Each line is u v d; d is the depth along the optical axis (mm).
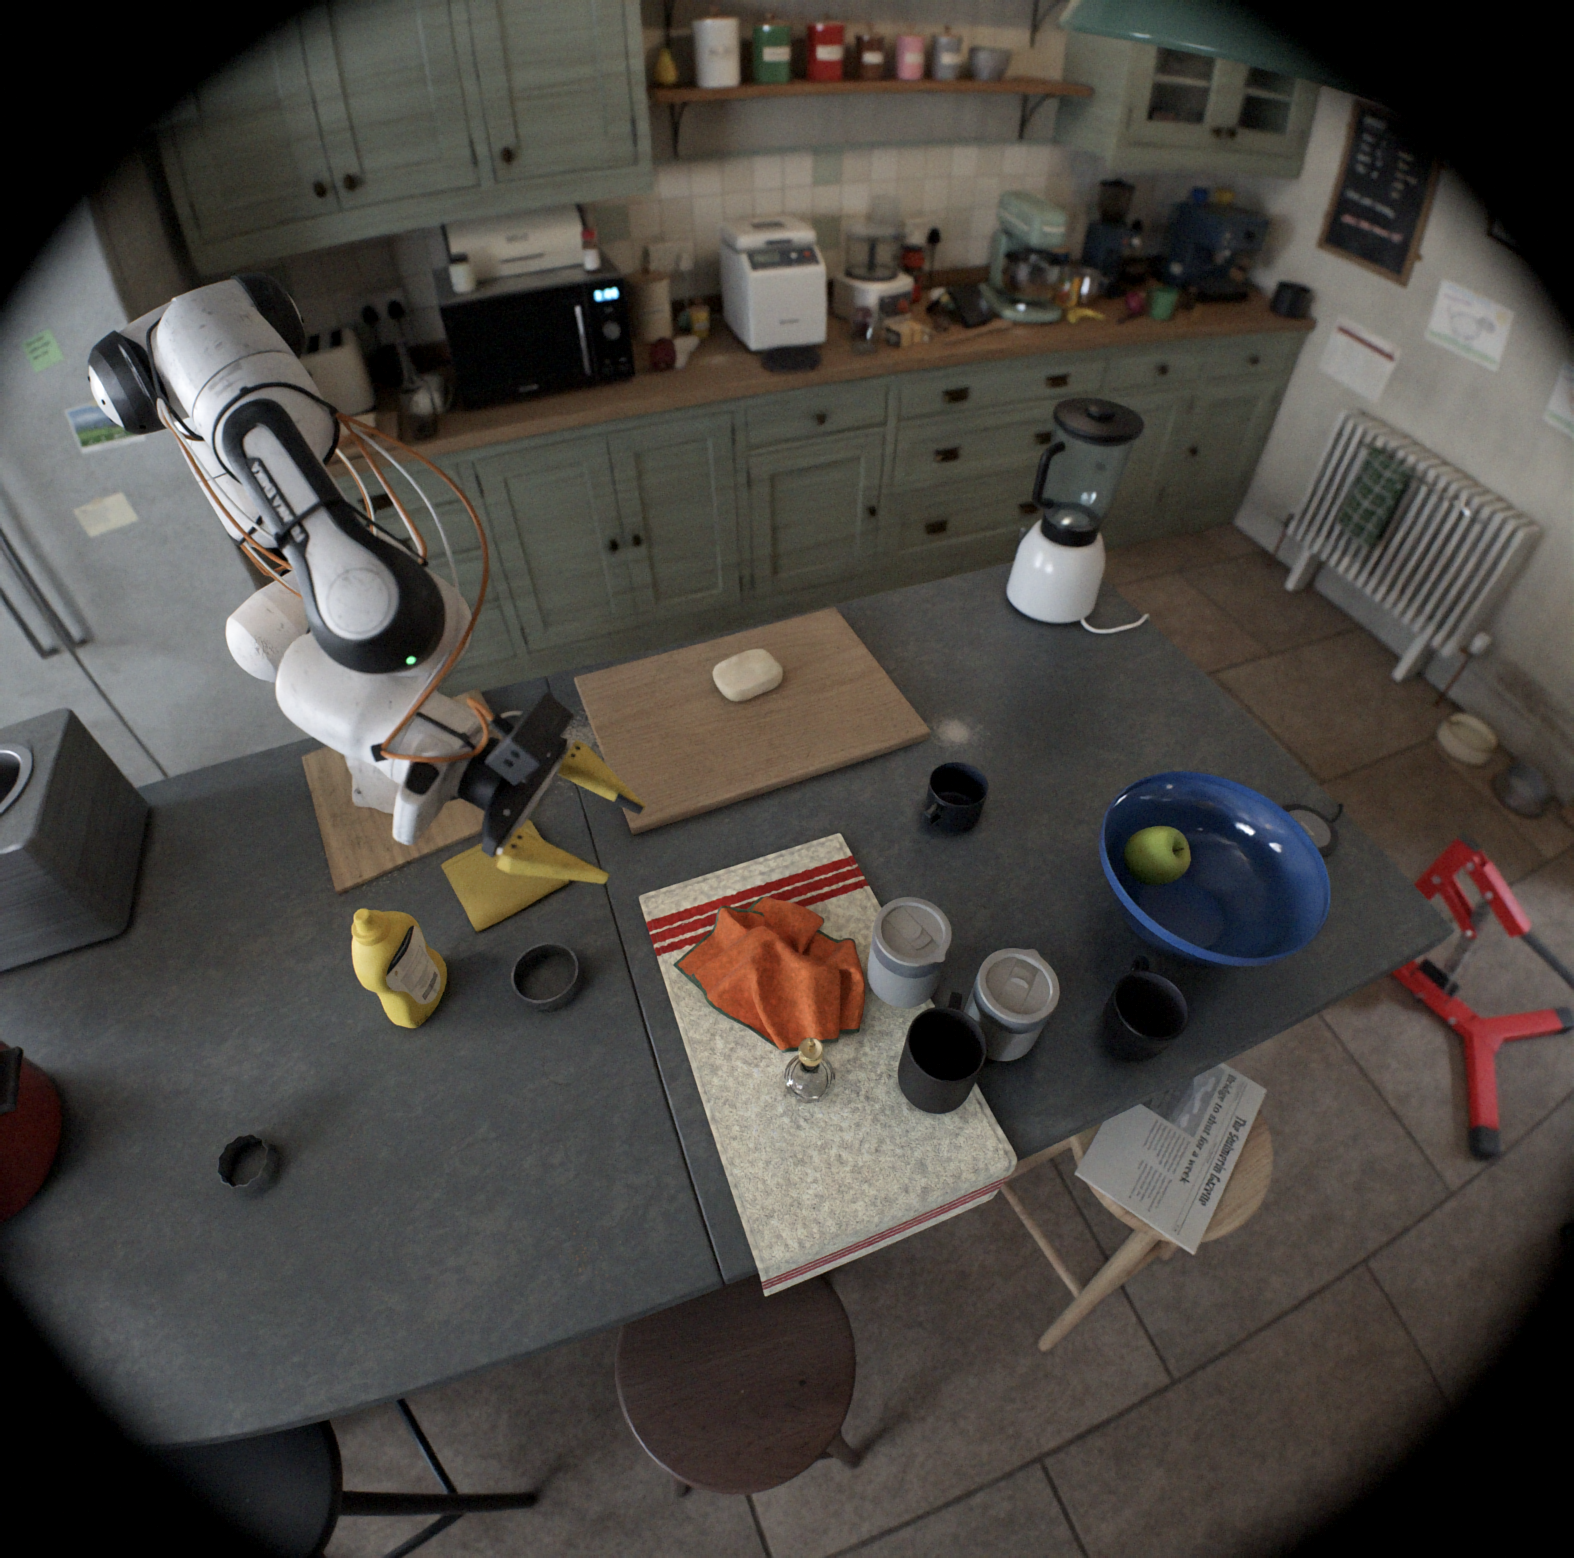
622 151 1904
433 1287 776
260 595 898
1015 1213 1650
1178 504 3227
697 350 2376
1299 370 2887
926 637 1453
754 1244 804
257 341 625
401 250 2130
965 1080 810
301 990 999
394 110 1658
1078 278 2598
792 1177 850
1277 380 2913
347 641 574
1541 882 2162
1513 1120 1707
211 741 2178
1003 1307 1530
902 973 901
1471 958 1862
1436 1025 1887
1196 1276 1548
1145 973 907
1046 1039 953
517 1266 793
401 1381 717
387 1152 867
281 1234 804
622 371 2185
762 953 981
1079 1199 1663
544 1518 1290
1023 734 1289
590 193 1954
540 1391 1435
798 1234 810
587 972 1017
